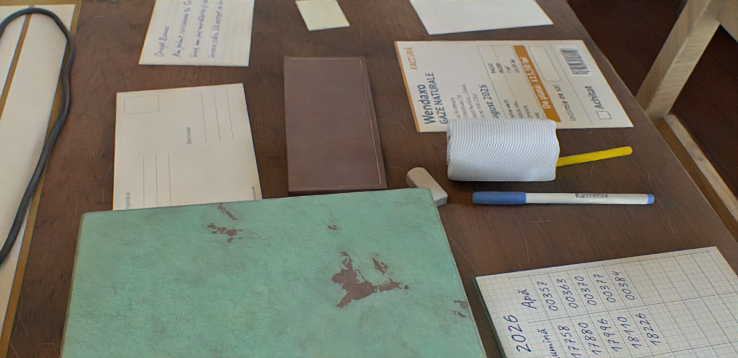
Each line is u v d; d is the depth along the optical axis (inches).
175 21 29.53
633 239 22.54
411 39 29.93
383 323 17.01
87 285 17.16
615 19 90.80
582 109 27.25
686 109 77.89
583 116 26.93
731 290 21.12
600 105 27.52
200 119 24.99
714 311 20.50
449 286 17.96
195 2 30.71
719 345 19.66
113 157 23.47
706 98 79.68
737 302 20.81
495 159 22.17
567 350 19.17
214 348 16.18
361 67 26.99
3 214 21.27
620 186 24.29
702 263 21.81
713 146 73.56
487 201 22.93
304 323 16.84
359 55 28.79
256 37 29.18
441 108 26.64
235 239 18.55
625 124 26.77
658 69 31.55
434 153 24.81
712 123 76.40
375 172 22.86
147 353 15.96
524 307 20.10
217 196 22.37
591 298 20.51
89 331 16.26
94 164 23.17
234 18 30.03
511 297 20.32
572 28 31.55
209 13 30.17
